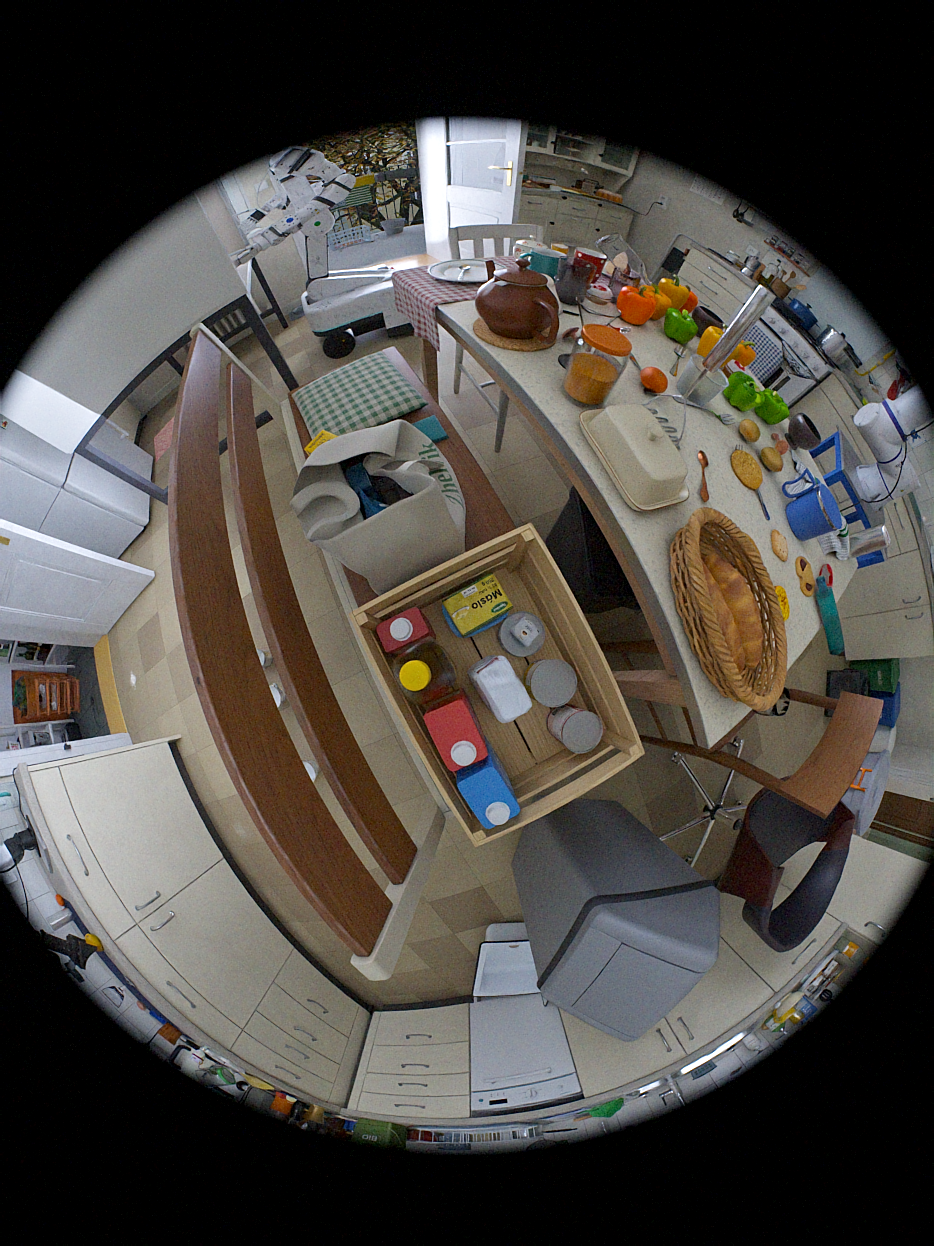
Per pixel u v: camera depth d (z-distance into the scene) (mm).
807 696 488
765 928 271
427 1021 742
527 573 574
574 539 788
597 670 464
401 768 1062
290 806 276
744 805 935
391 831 426
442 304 385
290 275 958
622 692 627
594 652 445
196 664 243
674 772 1050
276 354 696
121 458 845
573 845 678
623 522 345
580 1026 515
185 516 274
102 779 529
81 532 736
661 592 338
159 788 794
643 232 673
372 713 1077
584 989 329
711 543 330
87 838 338
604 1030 235
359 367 652
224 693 264
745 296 454
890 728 653
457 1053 503
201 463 320
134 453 955
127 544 1091
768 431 367
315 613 1105
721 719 325
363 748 1067
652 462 292
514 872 940
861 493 382
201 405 328
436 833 545
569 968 378
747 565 299
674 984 220
